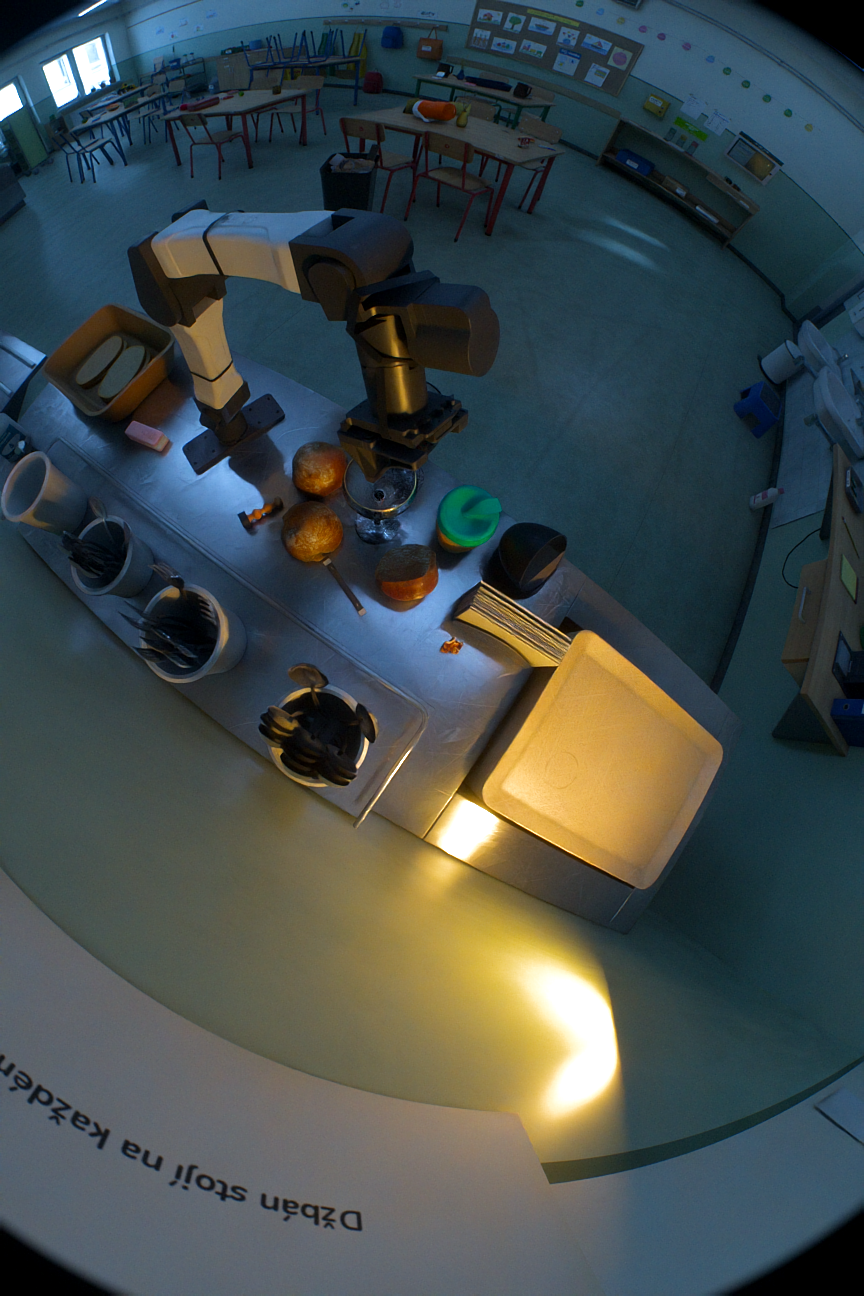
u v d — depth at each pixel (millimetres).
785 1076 170
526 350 1698
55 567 501
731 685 1555
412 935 326
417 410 337
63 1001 76
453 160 1866
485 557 695
